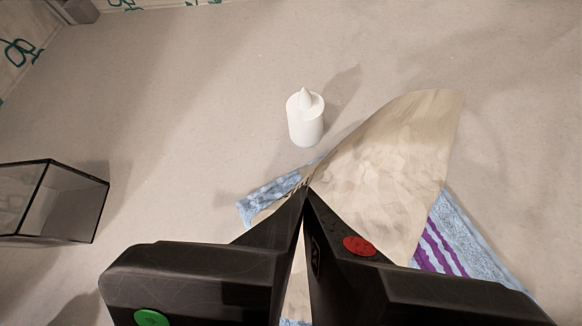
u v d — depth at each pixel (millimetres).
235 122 318
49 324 227
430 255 206
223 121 321
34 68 424
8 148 340
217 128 316
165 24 445
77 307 231
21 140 344
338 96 320
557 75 299
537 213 227
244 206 248
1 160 330
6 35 392
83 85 387
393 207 193
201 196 273
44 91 391
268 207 151
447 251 206
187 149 306
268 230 67
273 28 405
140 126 333
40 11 441
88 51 430
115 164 307
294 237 74
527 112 279
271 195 245
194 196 274
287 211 81
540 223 223
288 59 365
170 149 308
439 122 196
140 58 405
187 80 367
